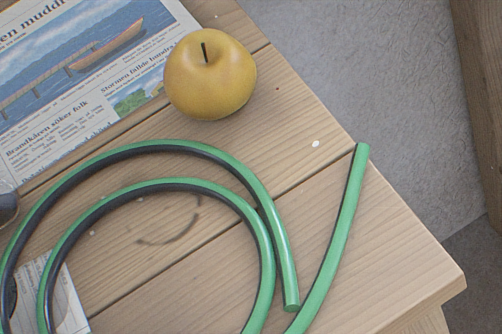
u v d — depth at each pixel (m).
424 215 1.557
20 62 0.738
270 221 0.615
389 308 0.584
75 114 0.699
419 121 1.356
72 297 0.623
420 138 1.389
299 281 0.603
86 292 0.623
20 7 0.771
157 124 0.686
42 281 0.619
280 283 0.605
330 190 0.634
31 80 0.726
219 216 0.637
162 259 0.627
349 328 0.582
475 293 1.598
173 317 0.604
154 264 0.626
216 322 0.598
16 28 0.759
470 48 1.196
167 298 0.612
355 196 0.617
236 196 0.629
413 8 1.170
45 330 0.600
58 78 0.722
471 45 1.186
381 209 0.620
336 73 1.178
